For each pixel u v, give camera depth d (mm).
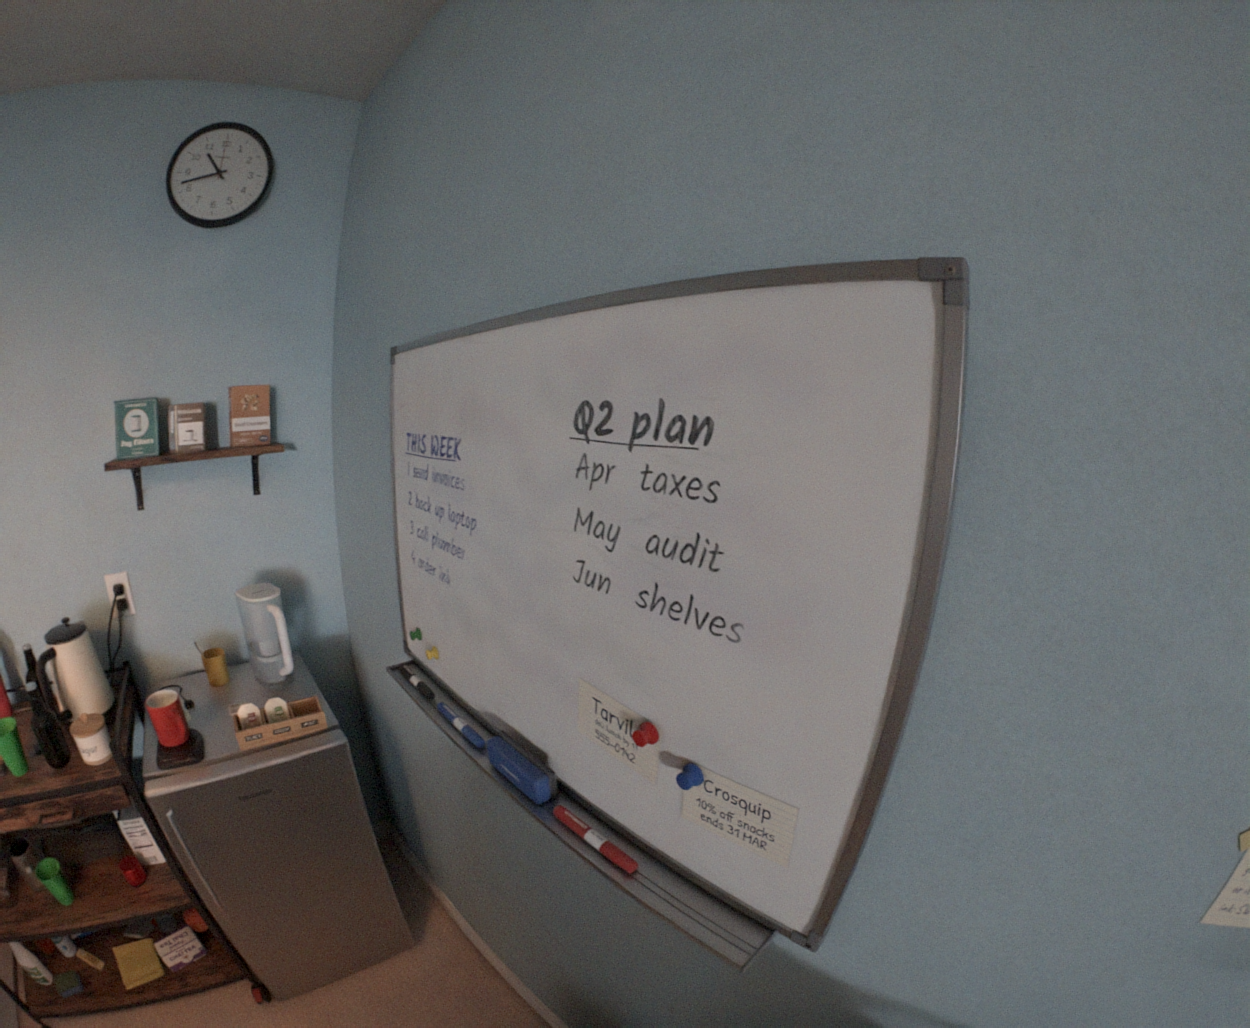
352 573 1247
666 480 444
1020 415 258
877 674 332
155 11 354
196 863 623
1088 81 163
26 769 439
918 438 296
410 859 1421
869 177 293
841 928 377
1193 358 171
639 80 411
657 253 434
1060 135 193
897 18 236
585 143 475
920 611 304
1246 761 146
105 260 679
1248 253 123
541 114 520
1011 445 265
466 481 692
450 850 1099
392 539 976
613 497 493
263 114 853
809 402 345
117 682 858
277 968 765
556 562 569
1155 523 204
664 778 496
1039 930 245
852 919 368
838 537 344
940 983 301
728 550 410
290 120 916
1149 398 198
